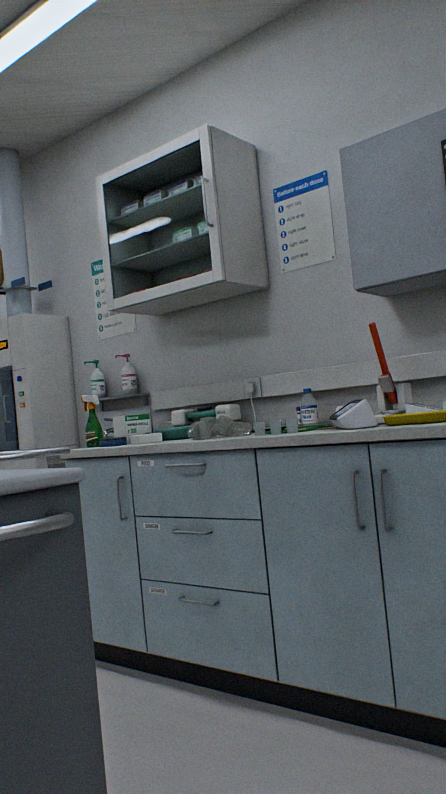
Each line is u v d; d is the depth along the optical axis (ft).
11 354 11.242
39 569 3.357
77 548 3.537
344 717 6.448
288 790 5.395
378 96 7.833
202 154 8.221
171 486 7.569
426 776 5.401
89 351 11.436
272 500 6.662
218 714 6.896
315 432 6.376
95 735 3.511
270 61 8.796
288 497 6.536
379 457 5.890
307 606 6.442
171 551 7.610
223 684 7.437
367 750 5.893
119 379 10.967
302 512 6.437
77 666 3.469
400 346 7.778
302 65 8.483
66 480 3.435
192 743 6.334
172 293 8.660
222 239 8.164
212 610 7.240
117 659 8.595
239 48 9.116
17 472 3.636
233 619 7.052
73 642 3.464
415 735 5.981
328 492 6.240
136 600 8.027
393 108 7.719
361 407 6.210
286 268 8.750
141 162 8.918
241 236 8.494
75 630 3.480
